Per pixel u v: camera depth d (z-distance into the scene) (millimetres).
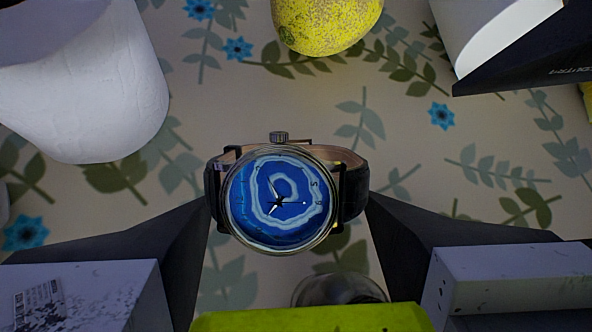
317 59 266
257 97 246
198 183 217
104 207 202
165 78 238
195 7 263
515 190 257
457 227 90
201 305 194
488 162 261
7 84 126
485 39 216
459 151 260
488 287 68
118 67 156
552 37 113
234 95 243
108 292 63
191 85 240
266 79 252
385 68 275
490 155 264
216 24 261
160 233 89
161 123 224
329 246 218
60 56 127
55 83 135
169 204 210
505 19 199
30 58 121
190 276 98
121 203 205
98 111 164
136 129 199
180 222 98
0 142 205
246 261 206
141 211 205
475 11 208
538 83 130
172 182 214
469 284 67
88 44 134
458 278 67
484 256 73
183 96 236
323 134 245
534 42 116
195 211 109
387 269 108
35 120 152
